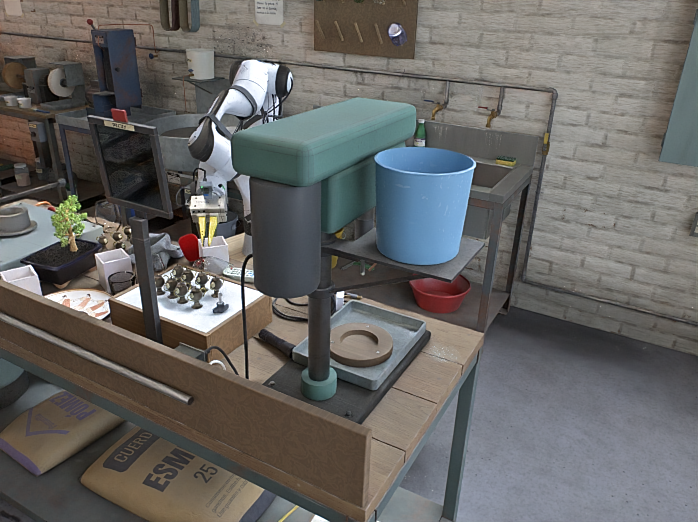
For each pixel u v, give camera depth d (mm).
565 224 3148
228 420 1154
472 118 3187
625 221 2991
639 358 3028
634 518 2102
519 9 2873
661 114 2737
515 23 2911
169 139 3308
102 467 1898
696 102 2528
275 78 1952
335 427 1008
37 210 2154
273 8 3538
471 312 3168
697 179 2767
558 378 2850
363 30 3236
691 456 2394
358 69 3369
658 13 2601
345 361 1383
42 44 4689
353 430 991
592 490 2215
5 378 2242
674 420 2594
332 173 976
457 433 1726
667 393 2768
